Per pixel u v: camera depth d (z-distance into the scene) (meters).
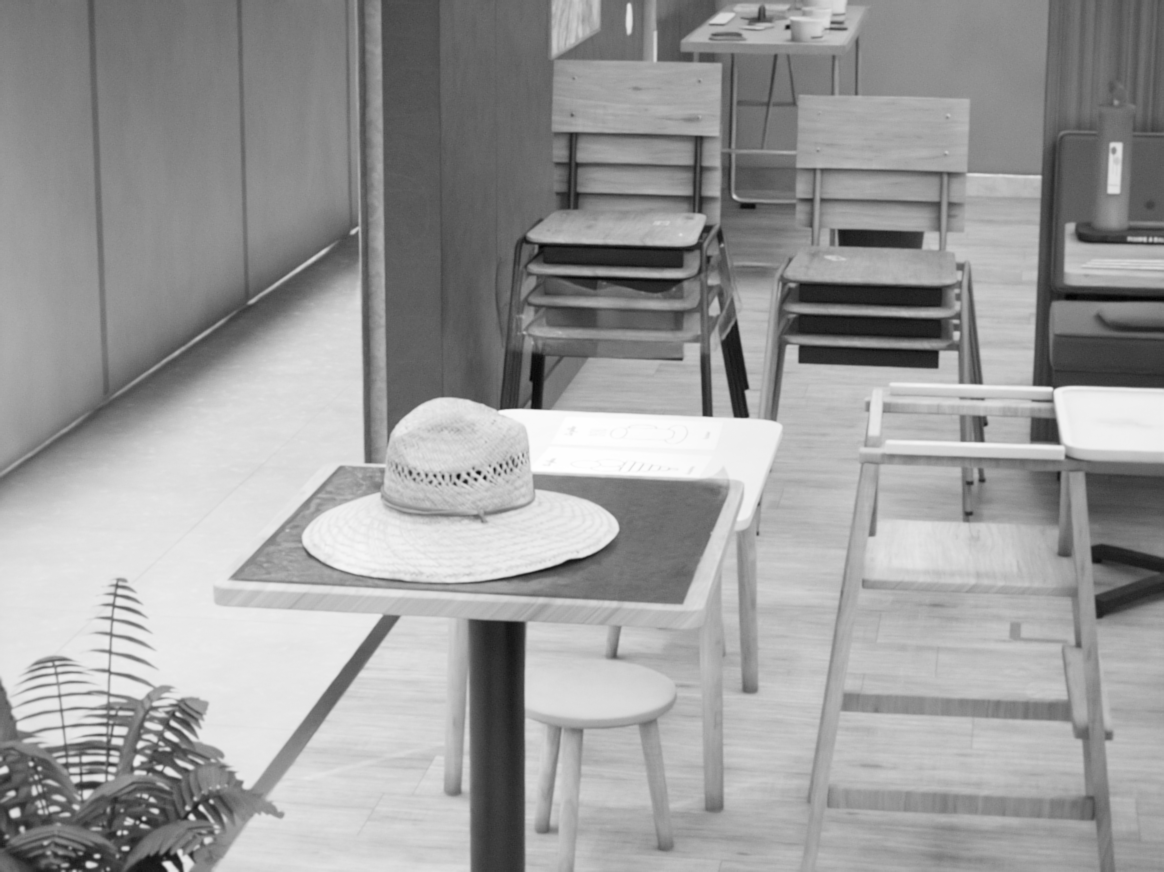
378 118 5.807
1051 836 4.361
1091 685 3.939
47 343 6.816
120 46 7.272
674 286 6.021
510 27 6.494
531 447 4.756
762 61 10.890
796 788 4.565
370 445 5.989
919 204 6.305
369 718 4.895
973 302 6.260
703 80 6.270
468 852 4.292
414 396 5.885
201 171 8.055
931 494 6.413
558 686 4.217
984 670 5.164
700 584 3.227
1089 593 3.920
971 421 5.920
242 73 8.435
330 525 3.387
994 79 10.755
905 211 6.312
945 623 5.447
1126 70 6.363
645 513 3.533
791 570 5.804
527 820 4.423
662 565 3.303
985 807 3.999
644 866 4.240
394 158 5.761
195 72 7.951
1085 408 4.154
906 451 3.908
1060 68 6.387
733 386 6.447
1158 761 4.691
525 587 3.213
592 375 7.652
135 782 2.793
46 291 6.793
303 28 9.136
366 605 3.190
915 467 6.660
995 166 10.839
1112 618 5.481
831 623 5.446
